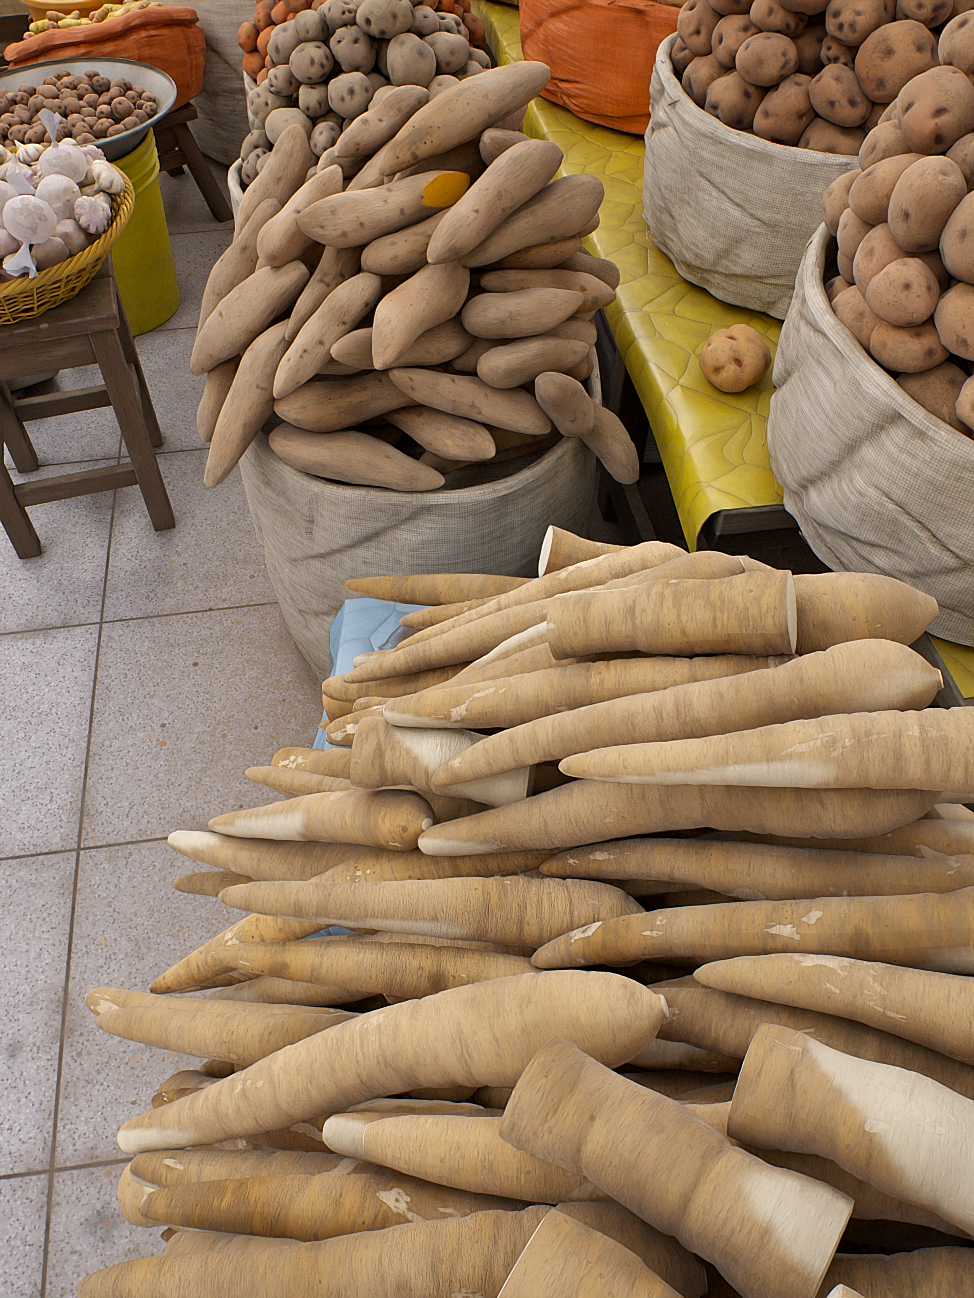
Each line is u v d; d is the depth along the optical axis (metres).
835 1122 0.343
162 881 1.282
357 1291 0.356
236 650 1.521
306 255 1.005
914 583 0.861
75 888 1.273
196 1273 0.369
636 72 1.443
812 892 0.502
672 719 0.523
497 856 0.616
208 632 1.543
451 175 0.954
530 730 0.560
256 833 0.718
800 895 0.505
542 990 0.447
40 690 1.469
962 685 0.880
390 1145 0.408
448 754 0.600
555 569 0.800
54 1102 1.108
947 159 0.722
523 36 1.576
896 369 0.791
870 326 0.831
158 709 1.451
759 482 1.044
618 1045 0.429
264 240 0.960
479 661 0.689
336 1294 0.357
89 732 1.424
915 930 0.441
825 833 0.498
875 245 0.788
